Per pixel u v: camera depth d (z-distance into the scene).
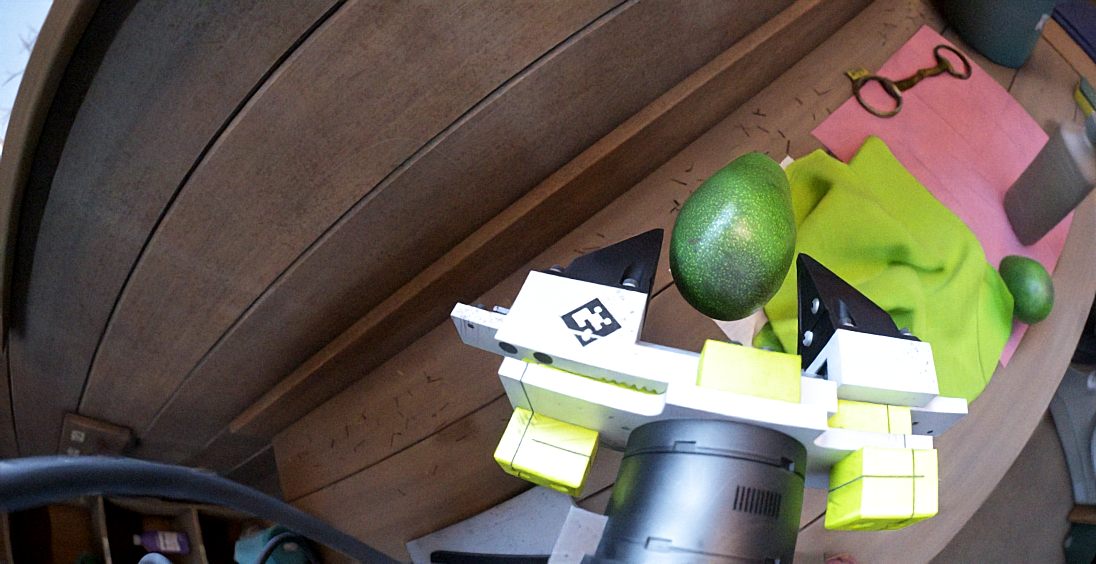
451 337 0.501
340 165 0.303
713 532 0.062
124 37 0.145
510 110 0.340
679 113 0.405
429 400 0.476
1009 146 0.219
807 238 0.323
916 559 0.147
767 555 0.055
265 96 0.231
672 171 0.457
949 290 0.226
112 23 0.133
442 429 0.456
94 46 0.133
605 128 0.408
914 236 0.277
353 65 0.248
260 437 0.613
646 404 0.096
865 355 0.087
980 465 0.147
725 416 0.080
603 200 0.465
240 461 0.669
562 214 0.450
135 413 0.391
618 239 0.454
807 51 0.418
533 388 0.109
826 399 0.081
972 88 0.269
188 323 0.336
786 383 0.080
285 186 0.291
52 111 0.134
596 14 0.298
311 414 0.557
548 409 0.117
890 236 0.267
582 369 0.111
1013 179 0.209
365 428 0.500
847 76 0.385
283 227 0.319
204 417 0.480
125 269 0.252
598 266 0.145
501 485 0.389
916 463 0.055
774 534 0.058
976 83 0.265
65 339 0.245
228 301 0.345
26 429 0.262
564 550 0.079
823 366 0.102
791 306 0.328
